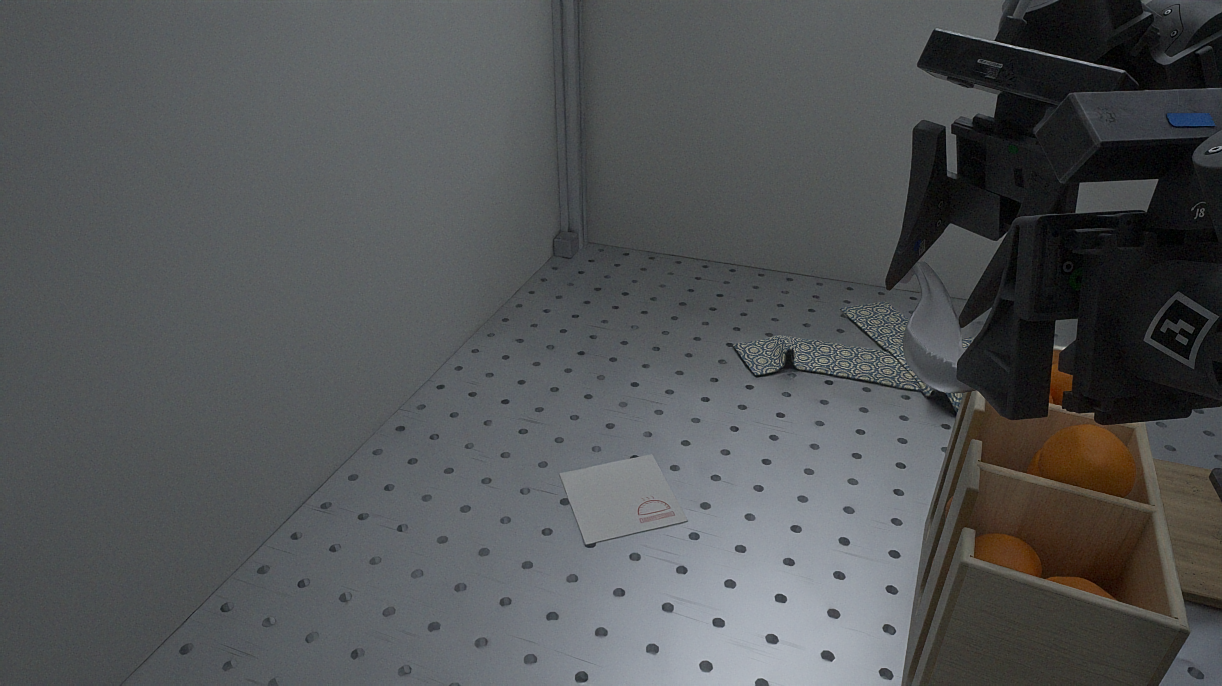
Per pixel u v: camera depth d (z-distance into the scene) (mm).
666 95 1300
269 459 820
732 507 877
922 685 551
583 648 721
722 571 798
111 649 678
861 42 1154
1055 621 477
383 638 732
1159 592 478
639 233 1450
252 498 807
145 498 681
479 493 900
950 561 580
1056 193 485
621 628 739
